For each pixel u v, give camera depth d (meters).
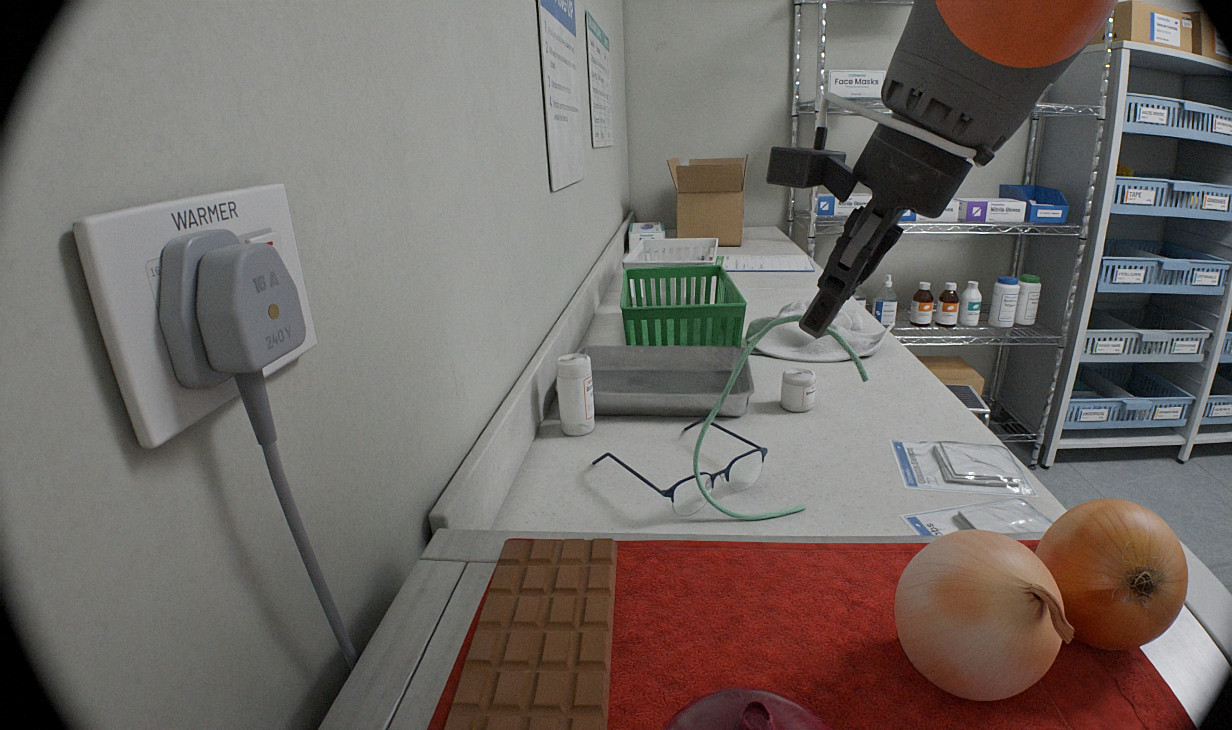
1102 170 1.808
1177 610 0.241
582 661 0.285
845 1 2.046
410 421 0.445
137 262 0.193
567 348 0.956
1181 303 2.140
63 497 0.171
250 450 0.271
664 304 1.307
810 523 0.559
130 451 0.202
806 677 0.278
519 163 0.751
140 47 0.197
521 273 0.759
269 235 0.259
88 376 0.184
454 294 0.534
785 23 2.107
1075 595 0.259
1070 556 0.265
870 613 0.315
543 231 0.883
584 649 0.292
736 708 0.198
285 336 0.233
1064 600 0.264
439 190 0.499
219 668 0.240
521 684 0.272
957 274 2.394
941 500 0.581
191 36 0.223
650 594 0.338
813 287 1.411
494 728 0.249
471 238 0.578
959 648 0.231
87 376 0.183
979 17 0.325
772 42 2.135
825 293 0.466
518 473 0.664
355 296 0.368
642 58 2.194
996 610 0.228
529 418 0.715
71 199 0.174
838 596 0.329
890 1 2.043
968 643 0.229
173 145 0.220
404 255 0.435
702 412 0.772
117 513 0.194
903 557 0.356
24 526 0.154
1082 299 1.954
